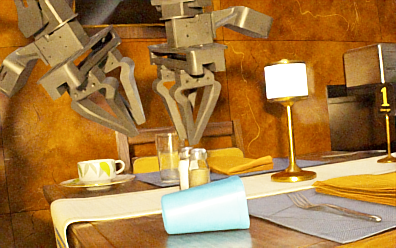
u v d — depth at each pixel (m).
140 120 0.556
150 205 0.792
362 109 1.948
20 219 1.634
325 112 2.162
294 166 0.950
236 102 1.982
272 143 2.047
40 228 1.662
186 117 0.520
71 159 1.713
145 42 1.831
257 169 1.135
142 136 1.446
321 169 1.072
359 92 1.992
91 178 1.039
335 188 0.737
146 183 1.095
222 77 1.958
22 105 1.645
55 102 1.693
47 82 0.446
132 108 0.552
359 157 1.253
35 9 0.463
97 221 0.688
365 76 1.939
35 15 0.467
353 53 1.997
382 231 0.493
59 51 0.496
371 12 2.295
